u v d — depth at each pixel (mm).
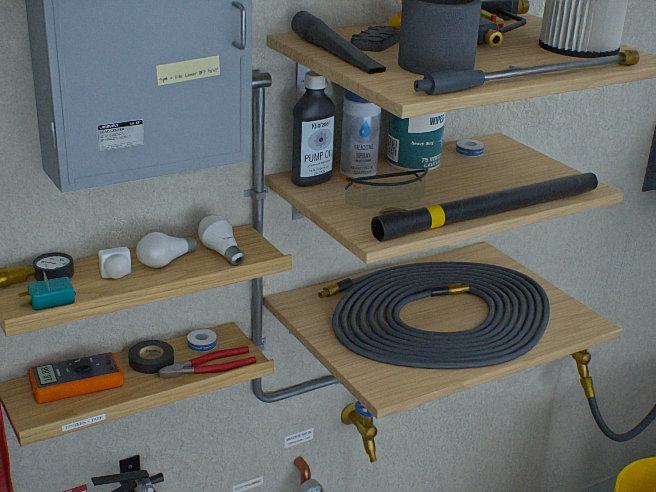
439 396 1532
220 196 1632
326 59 1428
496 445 2359
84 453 1712
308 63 1441
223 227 1557
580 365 2270
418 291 1801
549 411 2416
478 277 1851
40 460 1669
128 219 1559
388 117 1750
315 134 1573
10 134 1398
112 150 1383
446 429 2228
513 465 2434
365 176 1565
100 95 1338
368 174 1661
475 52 1393
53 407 1506
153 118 1395
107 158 1384
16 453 1637
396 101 1258
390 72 1380
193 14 1359
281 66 1587
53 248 1511
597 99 2021
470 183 1662
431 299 1789
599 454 2629
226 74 1427
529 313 1735
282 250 1752
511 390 2296
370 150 1640
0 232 1454
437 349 1612
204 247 1594
